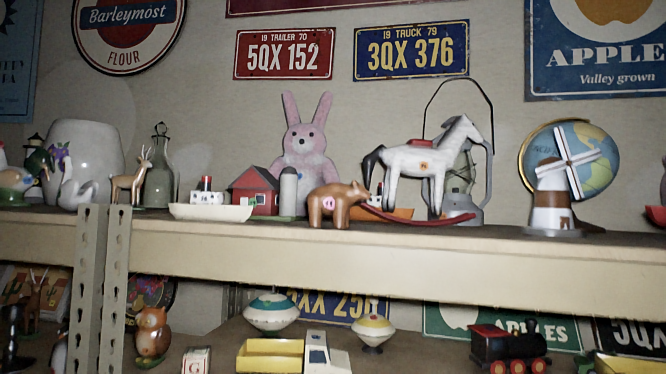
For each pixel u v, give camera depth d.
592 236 0.550
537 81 0.877
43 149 0.753
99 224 0.542
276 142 1.018
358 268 0.454
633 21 0.840
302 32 1.015
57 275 1.104
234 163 1.043
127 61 1.133
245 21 1.060
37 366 0.778
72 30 1.184
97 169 0.892
